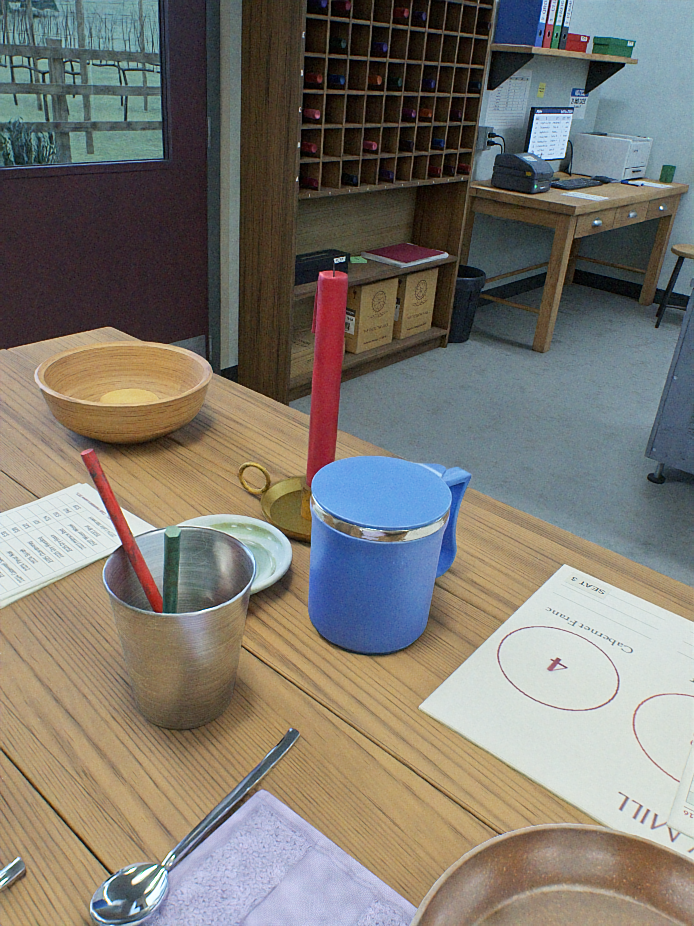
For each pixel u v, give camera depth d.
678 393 2.669
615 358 4.082
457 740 0.432
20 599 0.512
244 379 3.345
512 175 3.940
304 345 3.334
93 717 0.428
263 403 0.821
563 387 3.656
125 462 0.686
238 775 0.401
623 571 0.591
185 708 0.414
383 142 3.201
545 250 5.155
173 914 0.331
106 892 0.333
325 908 0.338
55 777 0.392
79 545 0.565
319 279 0.536
